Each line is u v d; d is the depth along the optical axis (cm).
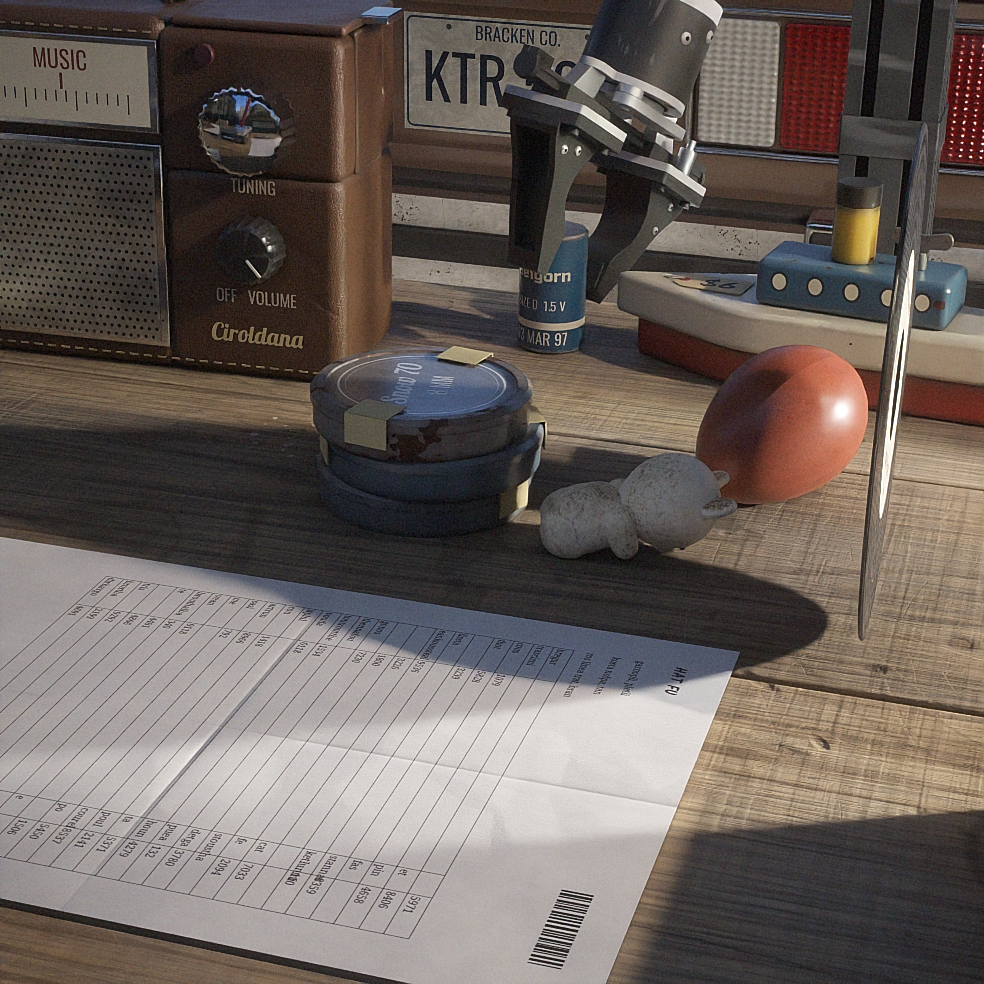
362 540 76.4
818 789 60.4
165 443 85.1
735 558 75.7
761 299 91.7
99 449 84.3
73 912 53.6
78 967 51.6
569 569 74.4
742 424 77.7
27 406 88.8
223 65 87.2
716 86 243.7
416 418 74.4
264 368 92.5
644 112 93.7
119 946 52.4
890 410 64.2
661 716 64.2
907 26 123.1
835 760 62.0
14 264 93.2
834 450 78.2
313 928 53.2
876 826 58.6
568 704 64.8
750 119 244.2
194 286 91.6
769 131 244.1
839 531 78.2
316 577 73.3
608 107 96.8
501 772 60.8
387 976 51.4
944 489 82.4
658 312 94.7
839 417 78.0
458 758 61.5
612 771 61.0
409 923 53.5
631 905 54.5
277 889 54.8
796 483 78.4
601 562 75.1
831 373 78.5
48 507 78.6
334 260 89.6
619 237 99.0
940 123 124.7
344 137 87.6
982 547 77.1
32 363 94.1
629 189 98.8
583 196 251.4
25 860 55.8
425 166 260.4
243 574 73.4
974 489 82.8
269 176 88.9
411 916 53.8
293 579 73.1
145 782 59.8
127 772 60.3
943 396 89.0
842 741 63.1
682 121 247.9
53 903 54.0
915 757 62.3
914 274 70.9
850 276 89.5
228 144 86.8
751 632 70.0
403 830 57.7
